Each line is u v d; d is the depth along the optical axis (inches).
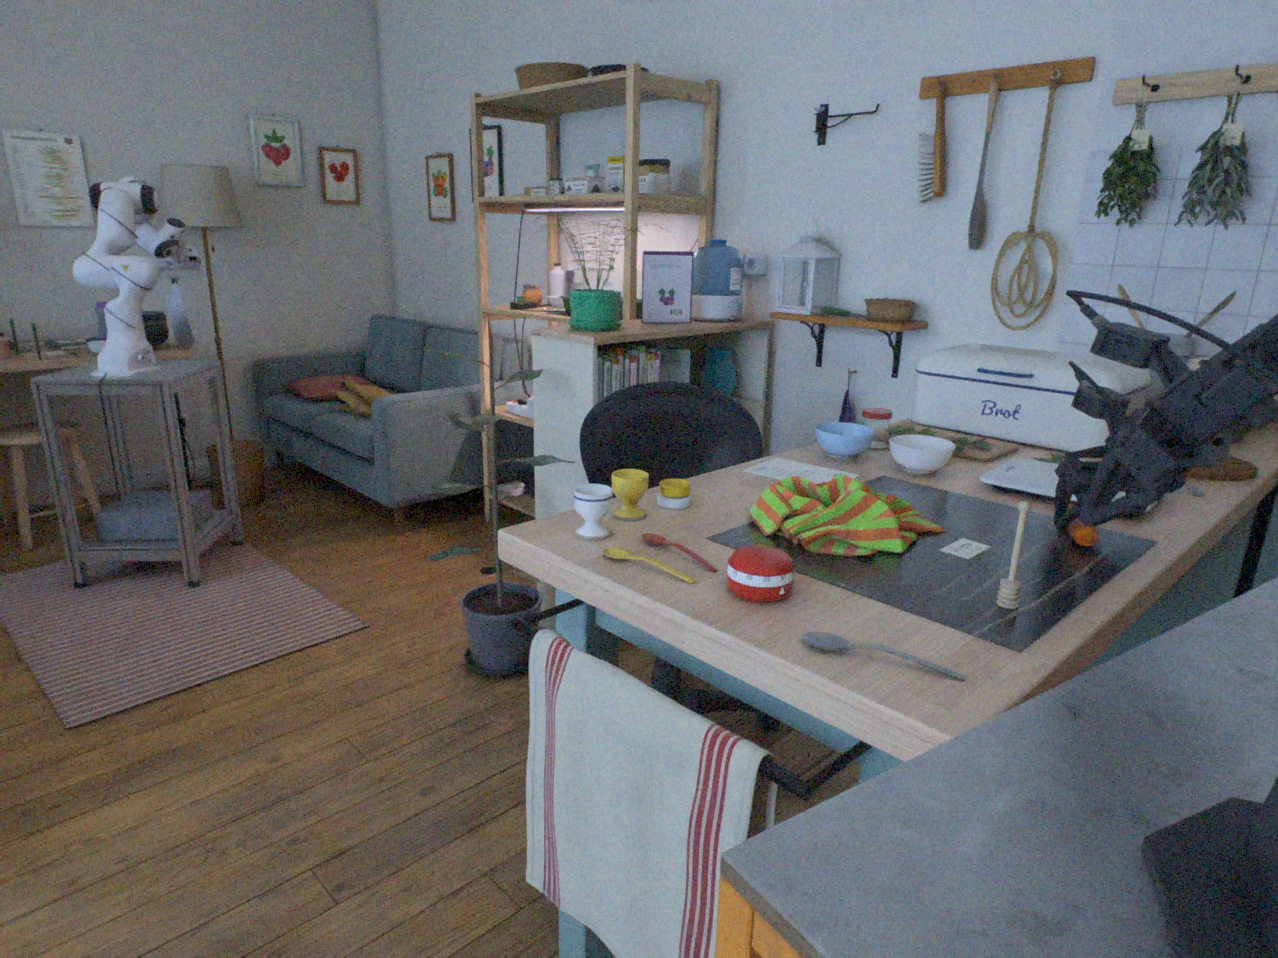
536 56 135.64
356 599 112.97
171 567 121.89
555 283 137.58
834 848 18.19
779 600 32.44
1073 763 21.33
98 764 77.45
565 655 33.47
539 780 36.77
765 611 31.46
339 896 62.74
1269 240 71.19
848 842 18.38
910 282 96.00
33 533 134.53
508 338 156.65
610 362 91.62
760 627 30.16
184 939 58.68
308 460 154.70
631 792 31.15
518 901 62.61
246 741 81.35
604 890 34.35
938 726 24.25
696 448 82.75
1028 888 17.17
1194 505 45.34
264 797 73.43
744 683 32.93
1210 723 23.24
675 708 29.42
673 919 31.16
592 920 35.57
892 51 92.33
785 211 106.52
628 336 90.94
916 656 28.30
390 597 113.81
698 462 82.70
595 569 35.06
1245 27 69.89
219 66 151.41
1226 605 30.88
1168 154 75.27
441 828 70.08
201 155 152.65
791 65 101.86
